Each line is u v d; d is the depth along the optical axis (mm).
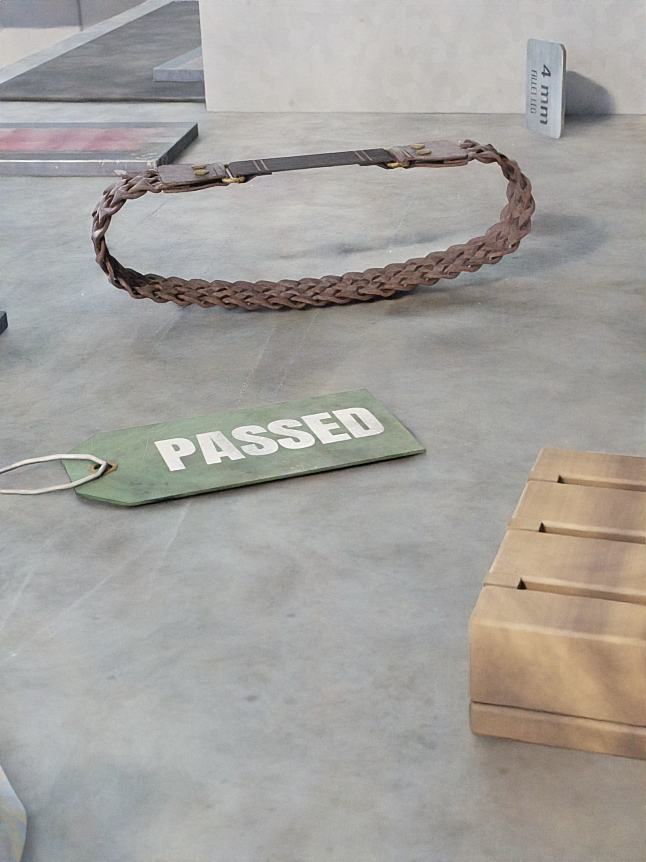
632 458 415
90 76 1179
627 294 648
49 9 3950
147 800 335
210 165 628
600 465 411
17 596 423
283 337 614
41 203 831
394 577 425
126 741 356
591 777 337
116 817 330
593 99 991
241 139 964
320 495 476
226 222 780
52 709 370
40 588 427
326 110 1032
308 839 320
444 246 725
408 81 1012
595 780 335
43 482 492
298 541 447
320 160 627
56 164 886
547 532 382
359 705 366
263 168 618
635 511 385
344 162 622
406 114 1017
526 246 720
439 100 1013
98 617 410
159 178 617
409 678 377
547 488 399
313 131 978
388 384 561
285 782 339
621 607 341
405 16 994
